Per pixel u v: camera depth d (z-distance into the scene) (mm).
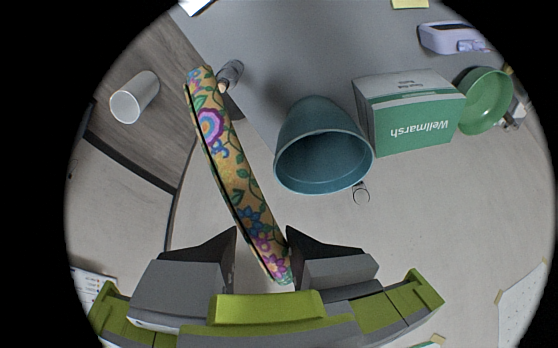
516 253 207
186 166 734
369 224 371
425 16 112
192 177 669
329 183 373
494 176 293
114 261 715
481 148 332
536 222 190
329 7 131
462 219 300
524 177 242
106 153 696
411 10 110
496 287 209
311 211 425
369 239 359
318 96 298
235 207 106
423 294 72
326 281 72
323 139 397
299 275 89
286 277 119
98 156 612
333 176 374
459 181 331
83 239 453
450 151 365
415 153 397
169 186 1493
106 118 507
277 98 298
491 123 258
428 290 74
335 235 385
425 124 242
